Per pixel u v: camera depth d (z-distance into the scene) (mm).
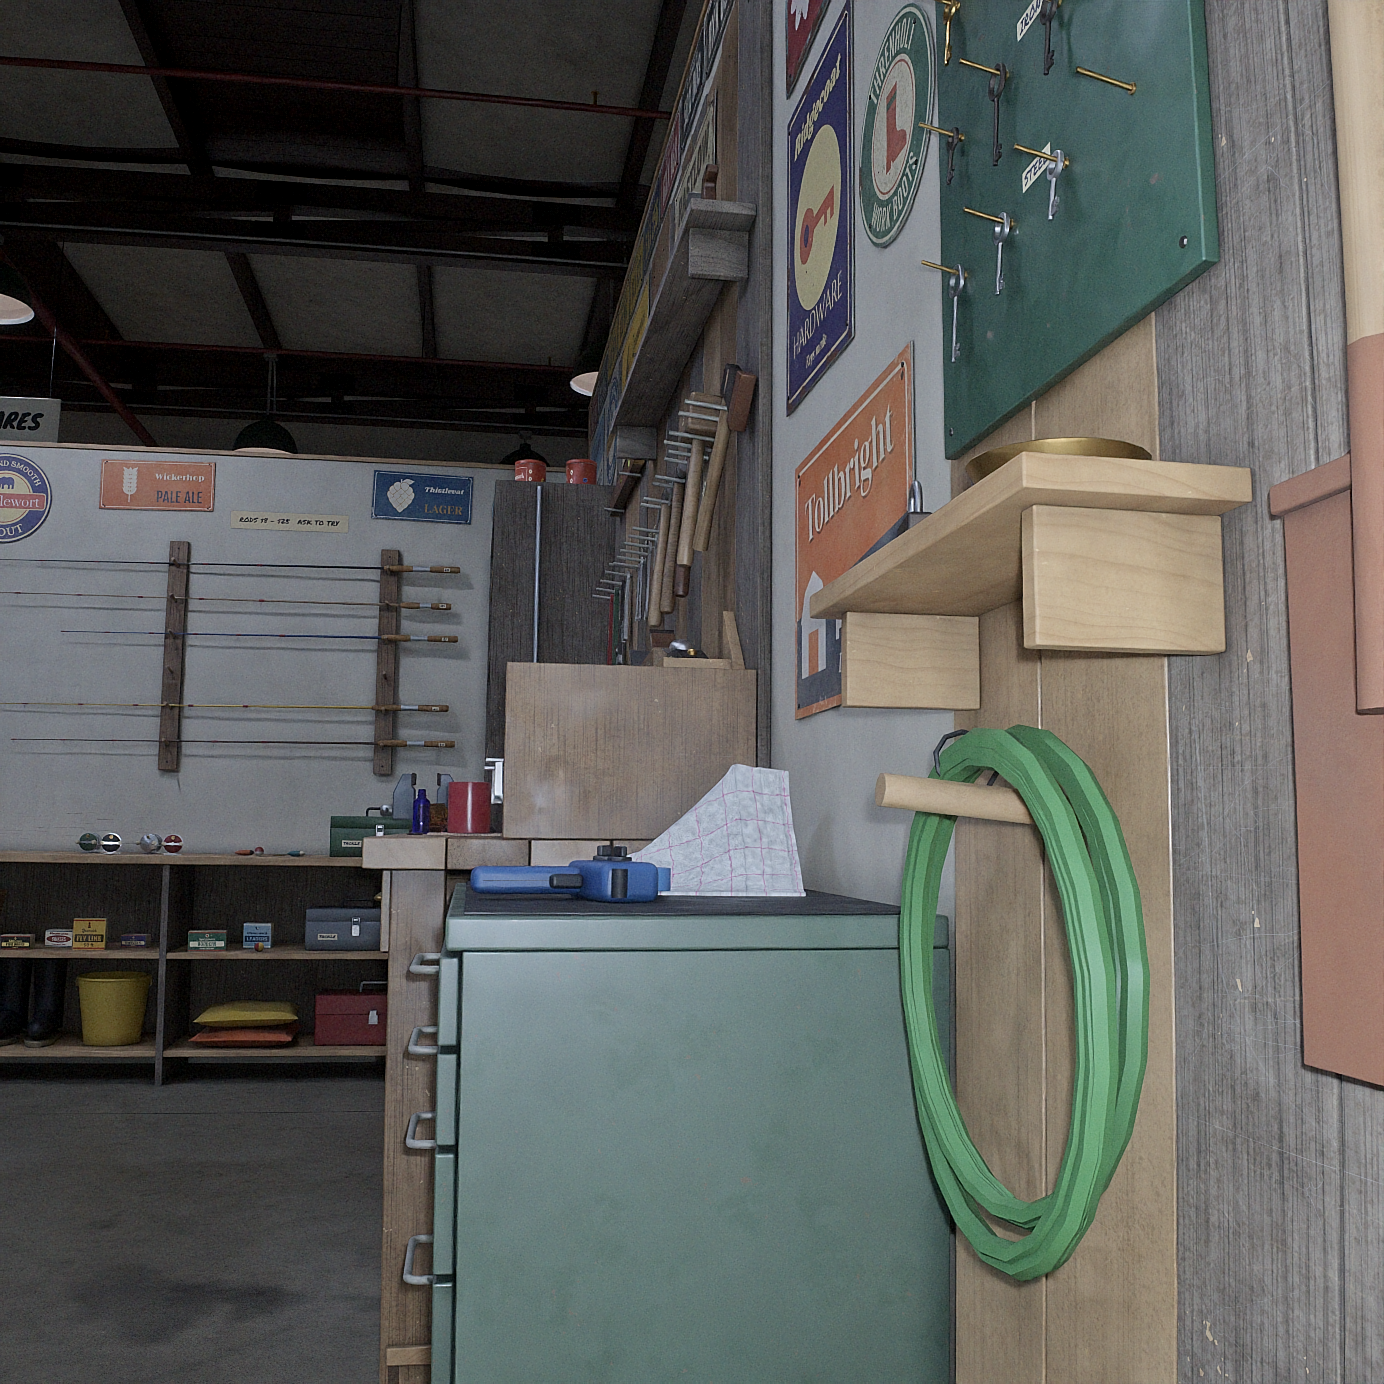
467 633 5223
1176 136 776
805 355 1803
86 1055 4404
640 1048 1125
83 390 10003
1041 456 692
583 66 6305
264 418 9849
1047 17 935
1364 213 548
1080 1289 885
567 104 5721
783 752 1887
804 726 1772
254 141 7097
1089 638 720
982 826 1088
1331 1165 628
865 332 1535
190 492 5087
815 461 1734
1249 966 705
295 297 9152
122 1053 4425
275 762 5043
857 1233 1141
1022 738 881
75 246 8340
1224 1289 713
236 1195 3135
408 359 8910
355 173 7470
